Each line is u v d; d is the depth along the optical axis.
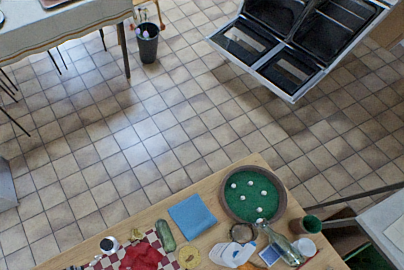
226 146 1.759
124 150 1.767
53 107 1.917
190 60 2.054
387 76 1.946
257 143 1.761
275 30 1.720
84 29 1.361
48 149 1.785
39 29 1.249
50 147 1.790
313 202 1.598
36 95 1.962
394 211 0.714
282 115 1.840
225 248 0.656
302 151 1.732
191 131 1.810
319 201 1.599
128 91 1.955
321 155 1.716
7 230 1.581
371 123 1.797
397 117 1.810
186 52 2.087
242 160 0.914
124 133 1.817
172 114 1.867
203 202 0.853
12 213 1.620
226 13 2.245
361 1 1.284
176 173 1.694
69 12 1.248
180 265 0.788
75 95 1.953
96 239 0.823
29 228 1.582
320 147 1.738
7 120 1.884
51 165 1.738
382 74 1.954
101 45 2.140
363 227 0.719
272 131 1.793
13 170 1.731
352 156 1.707
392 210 0.715
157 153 1.752
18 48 1.283
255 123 1.821
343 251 1.061
